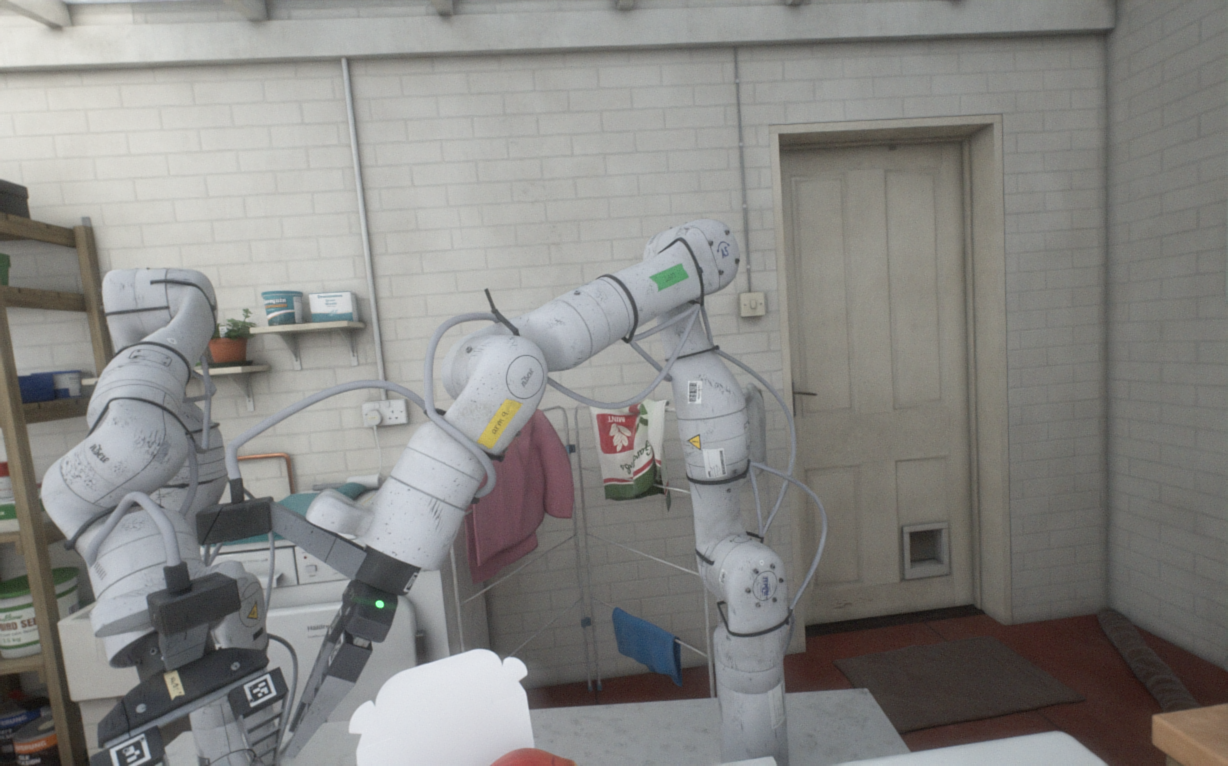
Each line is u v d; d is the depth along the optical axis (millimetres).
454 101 1864
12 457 1493
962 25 1963
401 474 432
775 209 1995
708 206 1970
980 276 2175
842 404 2244
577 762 792
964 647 2071
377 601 401
